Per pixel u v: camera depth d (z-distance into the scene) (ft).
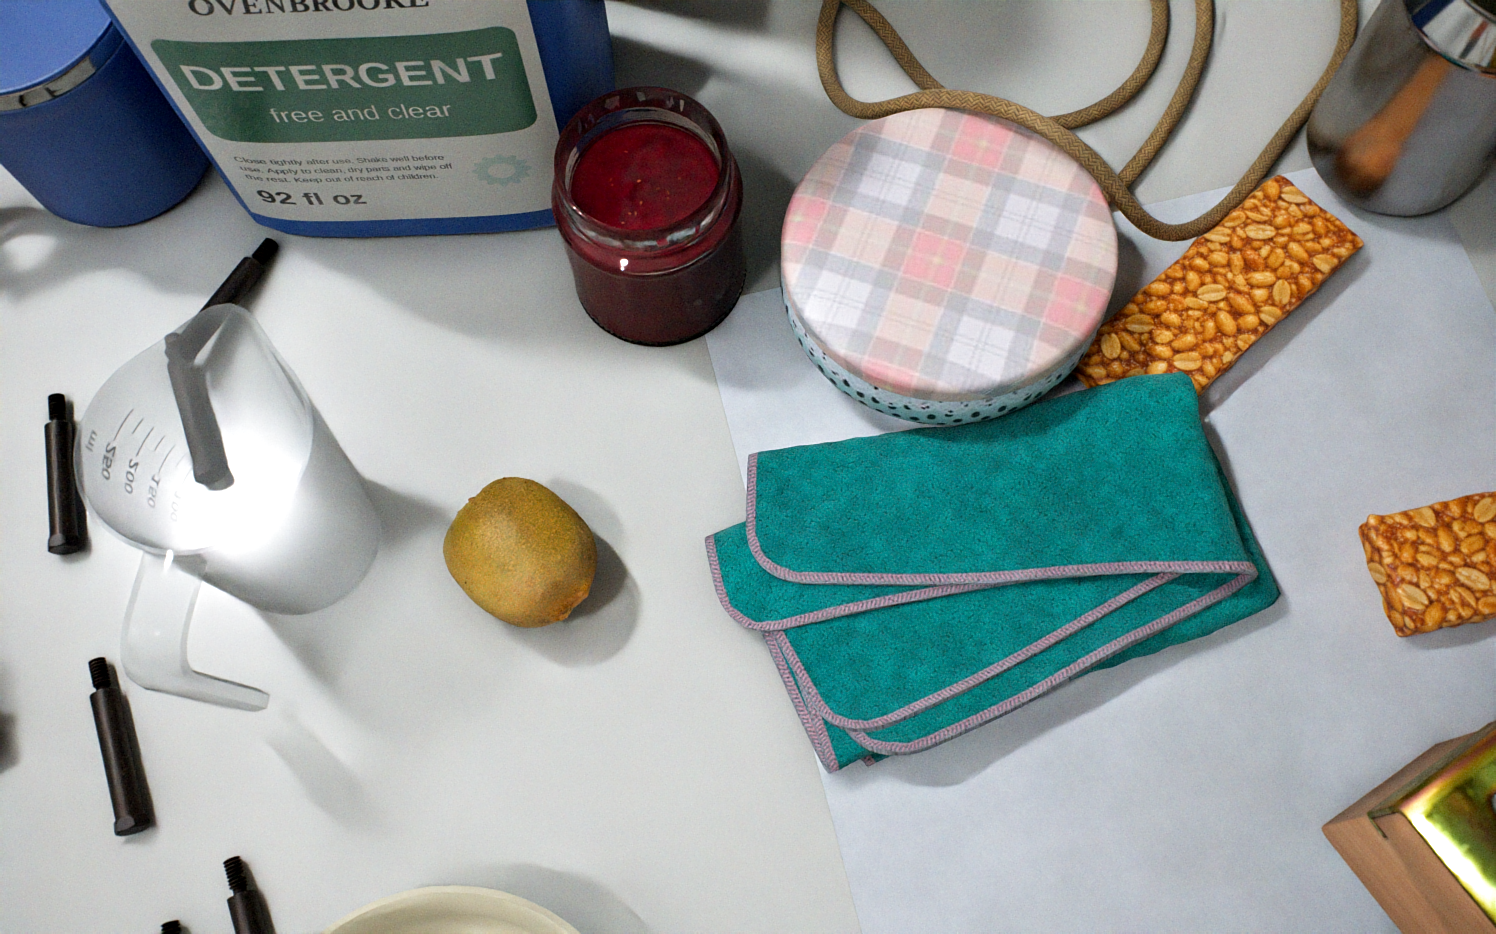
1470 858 1.194
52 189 1.729
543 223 1.794
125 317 1.791
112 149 1.680
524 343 1.764
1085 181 1.637
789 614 1.578
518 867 1.538
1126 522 1.590
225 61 1.443
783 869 1.530
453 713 1.600
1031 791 1.553
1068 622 1.566
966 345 1.557
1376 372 1.720
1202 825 1.535
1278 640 1.606
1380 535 1.598
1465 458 1.678
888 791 1.556
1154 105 1.865
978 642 1.565
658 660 1.616
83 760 1.591
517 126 1.579
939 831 1.540
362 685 1.614
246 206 1.769
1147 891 1.512
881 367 1.558
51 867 1.550
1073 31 1.910
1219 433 1.697
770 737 1.581
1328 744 1.563
